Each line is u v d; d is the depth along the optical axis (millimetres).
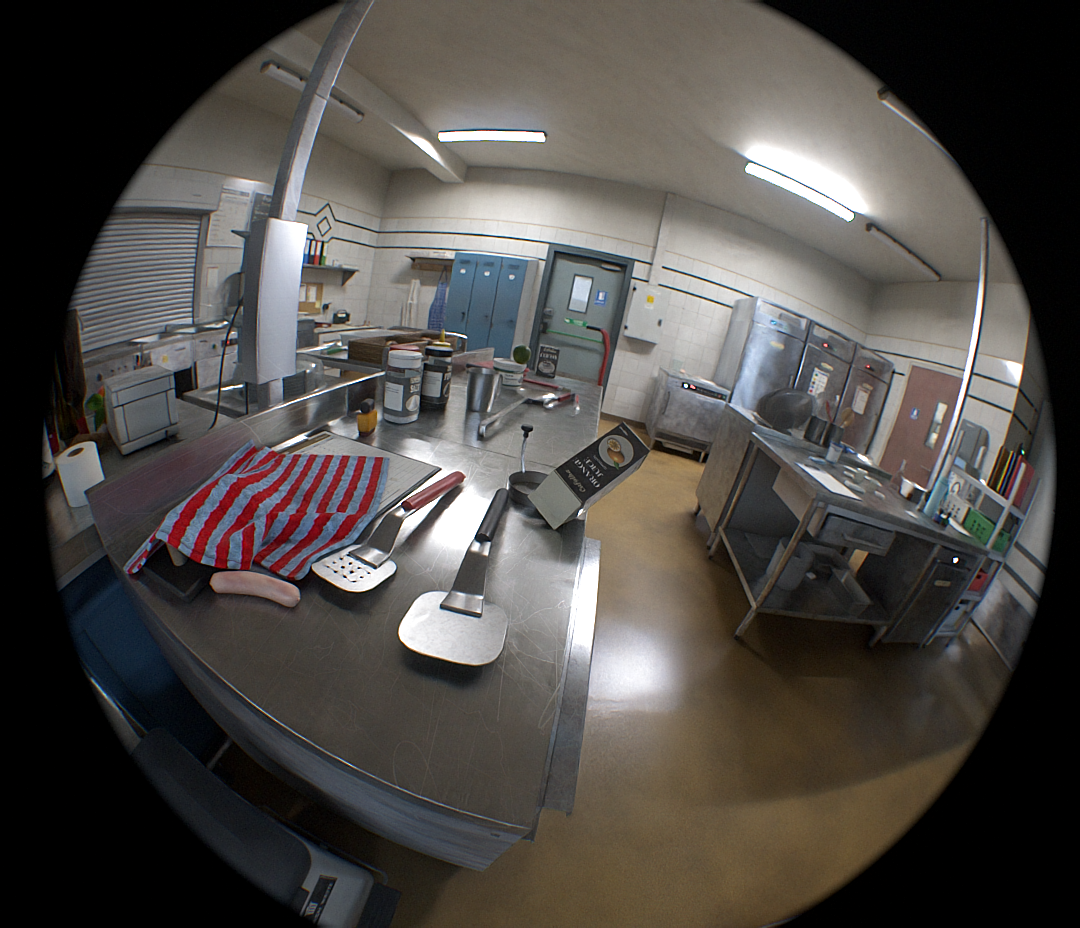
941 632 1324
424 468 626
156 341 1348
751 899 404
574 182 3695
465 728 240
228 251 2093
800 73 842
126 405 335
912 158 899
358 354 1175
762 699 1171
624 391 4639
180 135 898
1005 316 1188
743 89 1241
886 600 1469
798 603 1448
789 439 1857
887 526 1135
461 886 474
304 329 2859
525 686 291
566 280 4314
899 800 537
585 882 528
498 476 669
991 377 1489
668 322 4205
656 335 4171
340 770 199
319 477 510
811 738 957
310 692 223
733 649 1446
